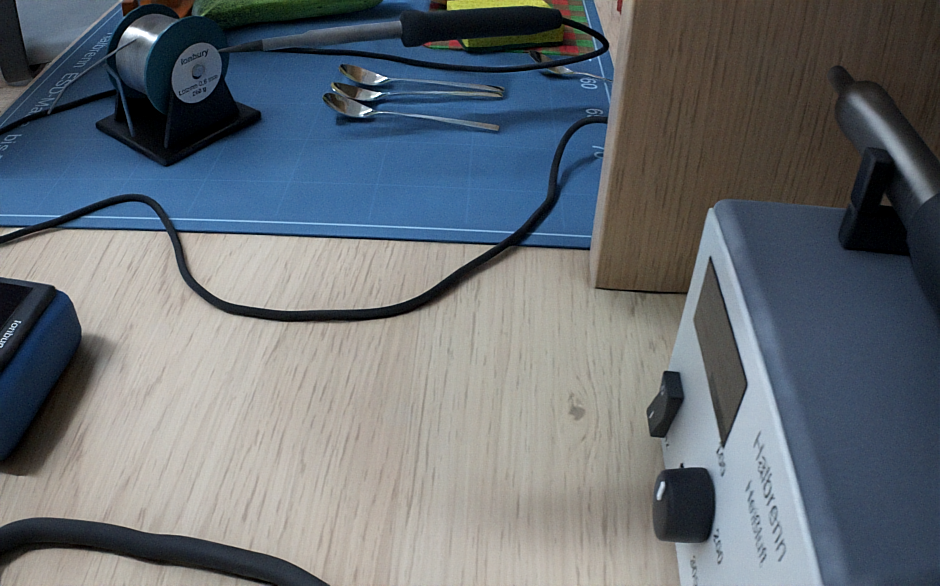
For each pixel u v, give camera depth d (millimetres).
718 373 237
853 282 225
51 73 589
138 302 378
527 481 306
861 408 185
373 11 679
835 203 357
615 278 391
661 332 373
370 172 469
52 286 327
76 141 498
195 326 366
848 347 203
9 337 300
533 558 278
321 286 392
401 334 367
